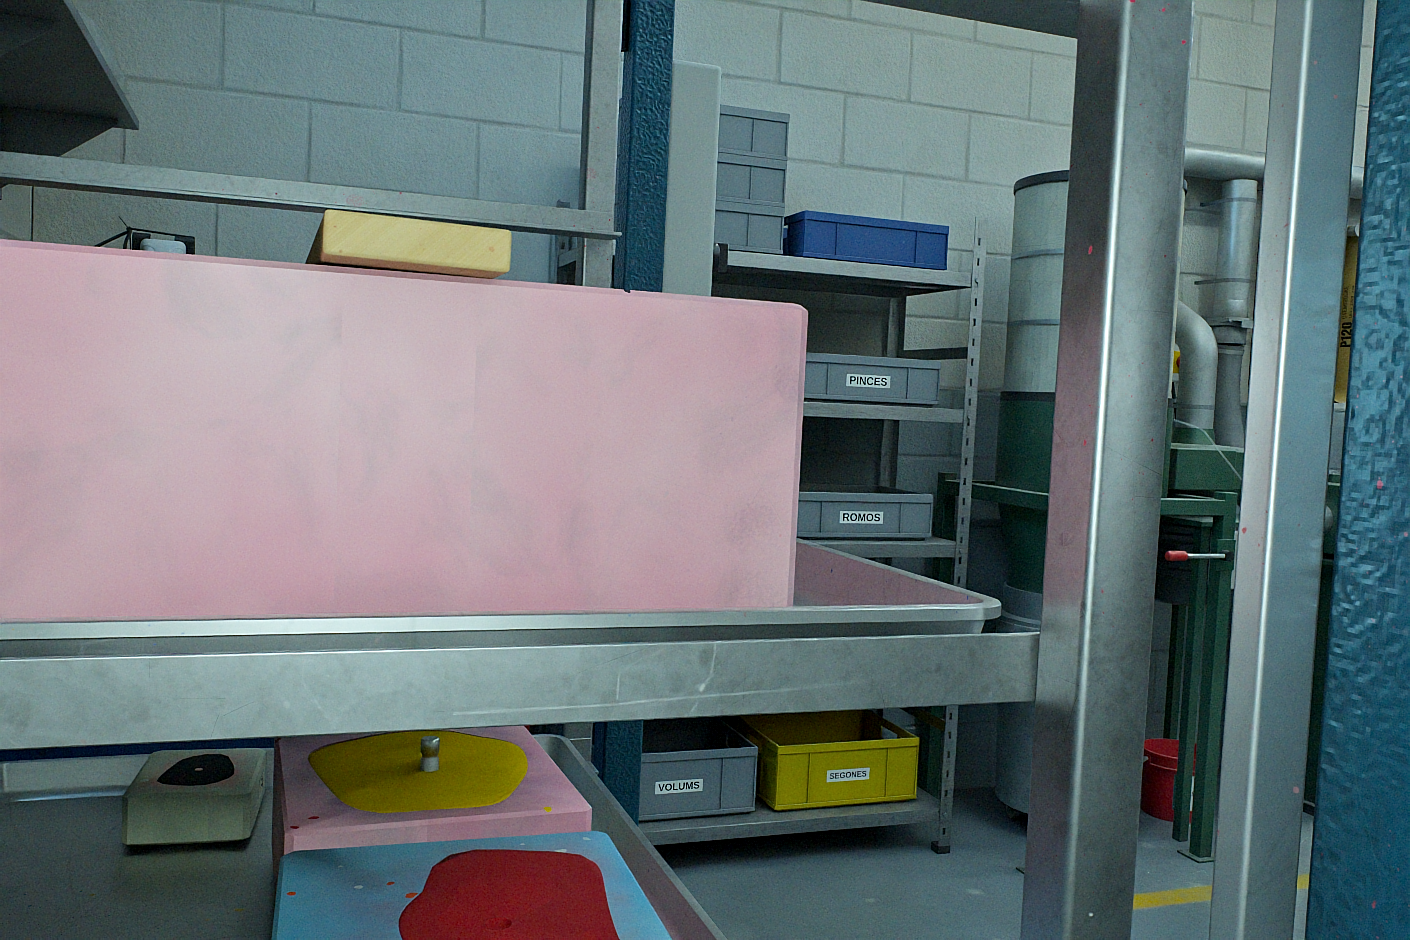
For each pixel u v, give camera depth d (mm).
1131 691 344
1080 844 342
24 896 656
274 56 2814
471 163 2984
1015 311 3179
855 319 3371
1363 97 3940
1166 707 3690
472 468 352
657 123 998
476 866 522
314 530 338
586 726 953
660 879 677
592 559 367
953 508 3405
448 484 350
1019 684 359
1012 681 358
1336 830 316
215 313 325
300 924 457
